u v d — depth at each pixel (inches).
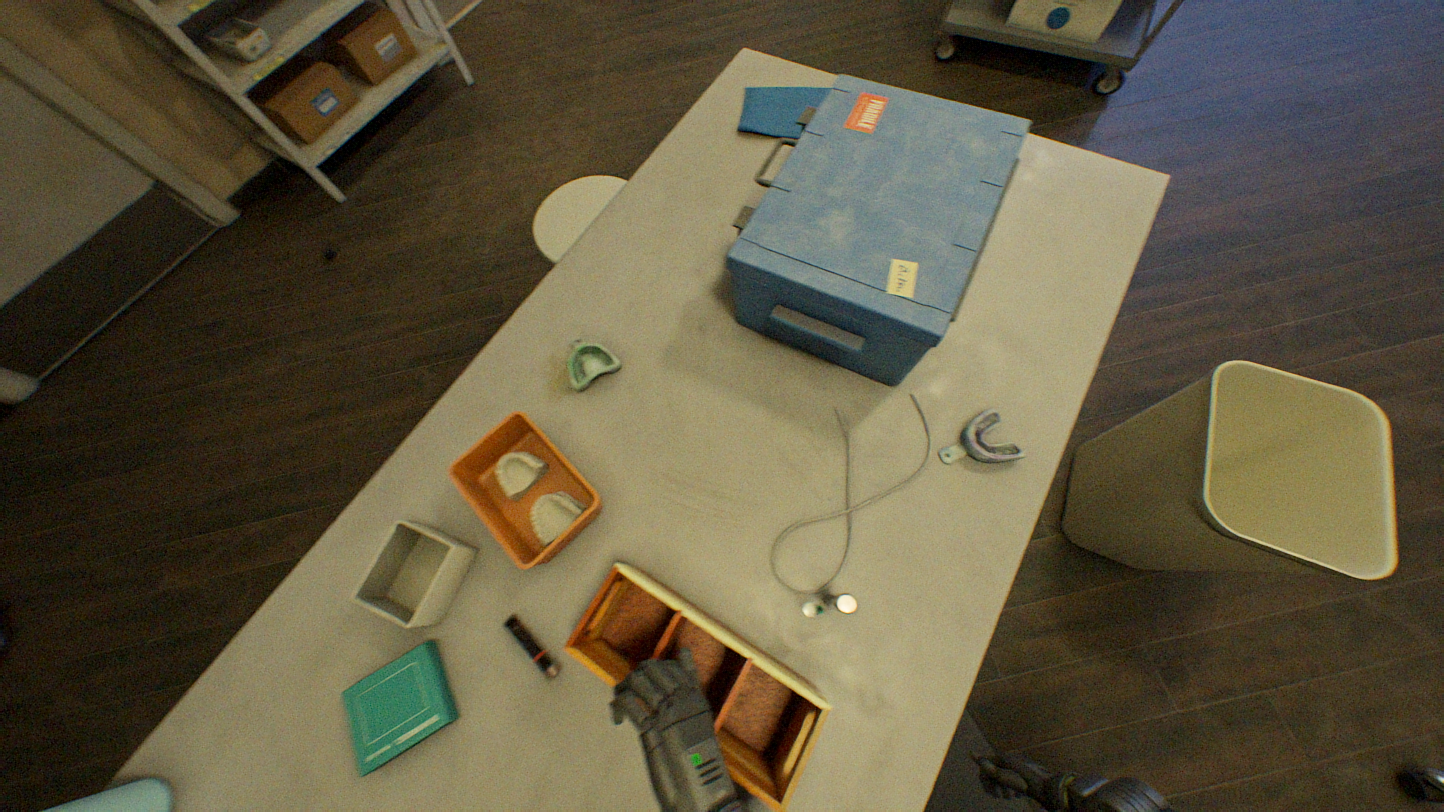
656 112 86.20
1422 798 41.27
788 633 22.49
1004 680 48.66
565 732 21.77
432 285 75.46
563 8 101.36
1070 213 30.12
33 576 62.66
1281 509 41.17
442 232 79.64
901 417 26.02
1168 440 41.80
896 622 22.26
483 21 102.20
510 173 83.58
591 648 20.12
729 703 17.50
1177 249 65.87
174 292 79.94
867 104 26.43
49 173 66.16
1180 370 59.32
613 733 21.58
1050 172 31.50
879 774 20.14
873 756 20.40
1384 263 62.31
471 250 77.53
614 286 31.16
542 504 24.81
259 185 85.97
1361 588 48.91
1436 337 58.02
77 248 71.56
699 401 27.47
